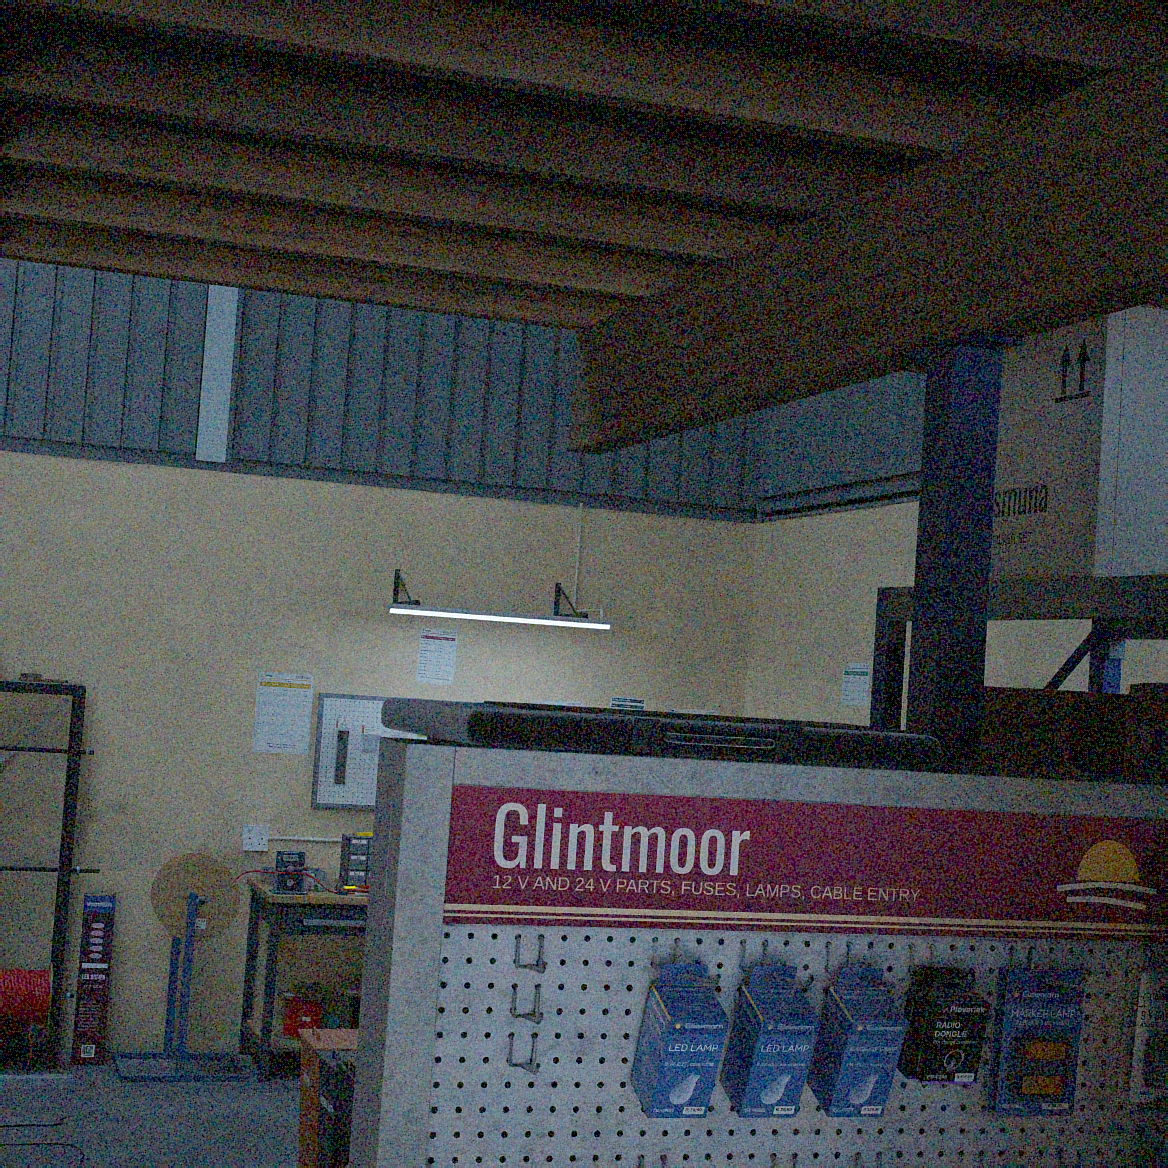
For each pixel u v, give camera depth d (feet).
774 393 11.072
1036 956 7.152
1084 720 10.023
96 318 32.671
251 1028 32.195
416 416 34.338
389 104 9.887
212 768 32.973
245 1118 28.244
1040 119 8.416
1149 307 10.023
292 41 8.299
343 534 33.773
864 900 6.875
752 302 11.377
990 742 10.846
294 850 33.370
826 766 6.808
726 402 11.643
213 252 13.690
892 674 11.714
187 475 32.968
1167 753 9.300
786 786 6.753
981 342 8.940
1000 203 8.688
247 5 8.242
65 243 13.377
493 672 34.547
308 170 11.102
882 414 31.679
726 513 36.129
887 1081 6.662
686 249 11.810
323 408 33.733
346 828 33.658
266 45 8.357
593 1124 6.607
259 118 9.679
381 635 33.936
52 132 10.667
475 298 14.275
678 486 35.843
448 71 8.545
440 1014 6.452
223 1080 30.556
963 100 9.296
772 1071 6.515
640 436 13.436
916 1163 6.979
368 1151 6.398
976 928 7.010
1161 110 7.551
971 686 8.977
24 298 32.229
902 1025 6.588
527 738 6.569
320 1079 24.332
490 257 12.932
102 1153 25.793
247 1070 31.496
